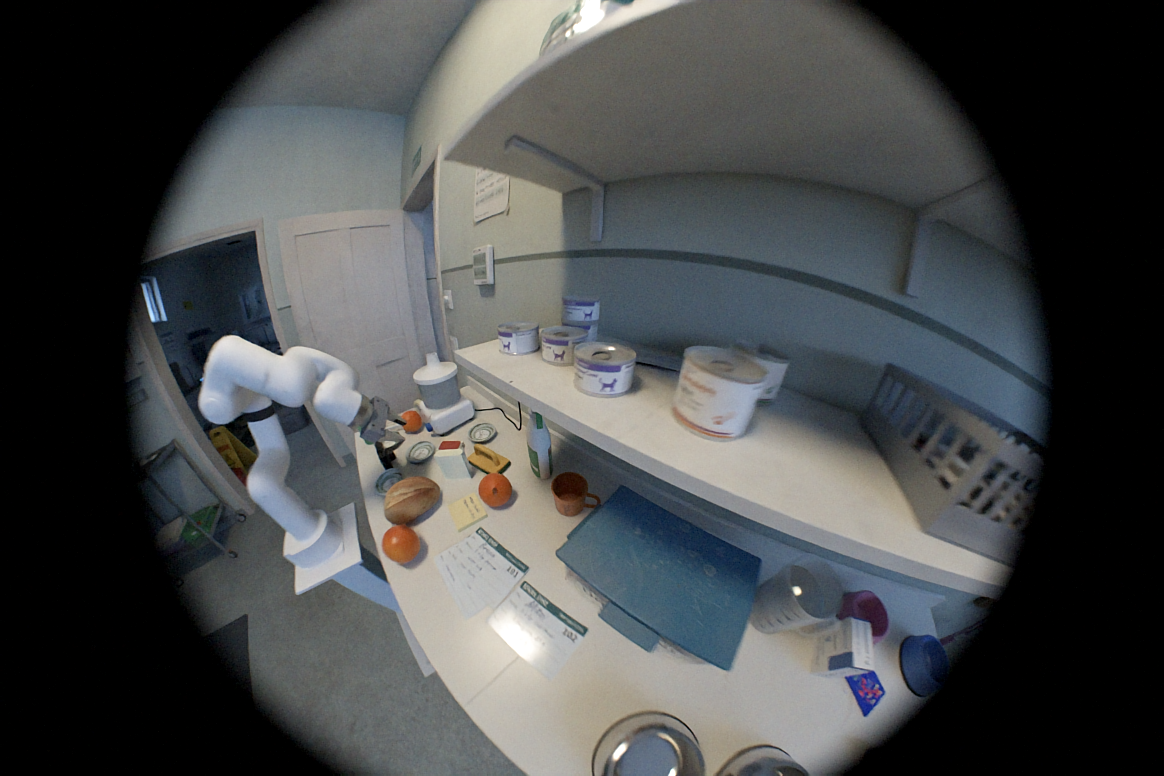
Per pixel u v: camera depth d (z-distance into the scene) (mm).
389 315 1299
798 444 150
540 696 141
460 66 339
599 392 212
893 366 125
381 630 458
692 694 134
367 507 360
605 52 62
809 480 113
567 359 277
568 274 433
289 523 188
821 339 208
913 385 91
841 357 195
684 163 208
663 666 182
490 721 95
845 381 198
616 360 210
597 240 356
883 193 82
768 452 144
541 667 181
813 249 179
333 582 532
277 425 230
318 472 1110
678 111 115
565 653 205
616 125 151
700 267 284
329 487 1042
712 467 134
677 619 171
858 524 71
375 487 400
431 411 621
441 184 645
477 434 664
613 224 337
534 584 309
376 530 321
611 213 331
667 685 153
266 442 201
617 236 342
